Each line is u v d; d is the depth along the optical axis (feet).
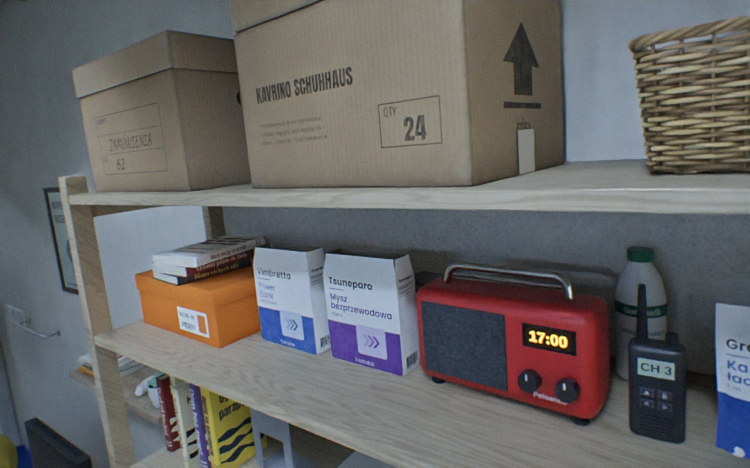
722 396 1.705
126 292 5.751
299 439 3.828
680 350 1.722
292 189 2.106
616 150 2.332
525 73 1.862
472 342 2.126
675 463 1.673
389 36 1.668
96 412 6.985
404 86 1.663
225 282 3.127
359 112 1.814
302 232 3.725
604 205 1.257
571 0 2.337
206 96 2.605
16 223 7.663
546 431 1.910
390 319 2.430
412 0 1.585
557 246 2.565
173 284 3.169
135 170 2.891
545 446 1.820
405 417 2.089
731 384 1.661
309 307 2.762
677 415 1.744
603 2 2.258
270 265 2.918
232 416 3.508
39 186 6.822
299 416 2.176
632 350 1.795
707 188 1.118
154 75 2.571
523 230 2.662
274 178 2.218
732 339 1.643
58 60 5.784
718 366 1.685
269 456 3.636
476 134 1.571
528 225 2.640
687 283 2.234
